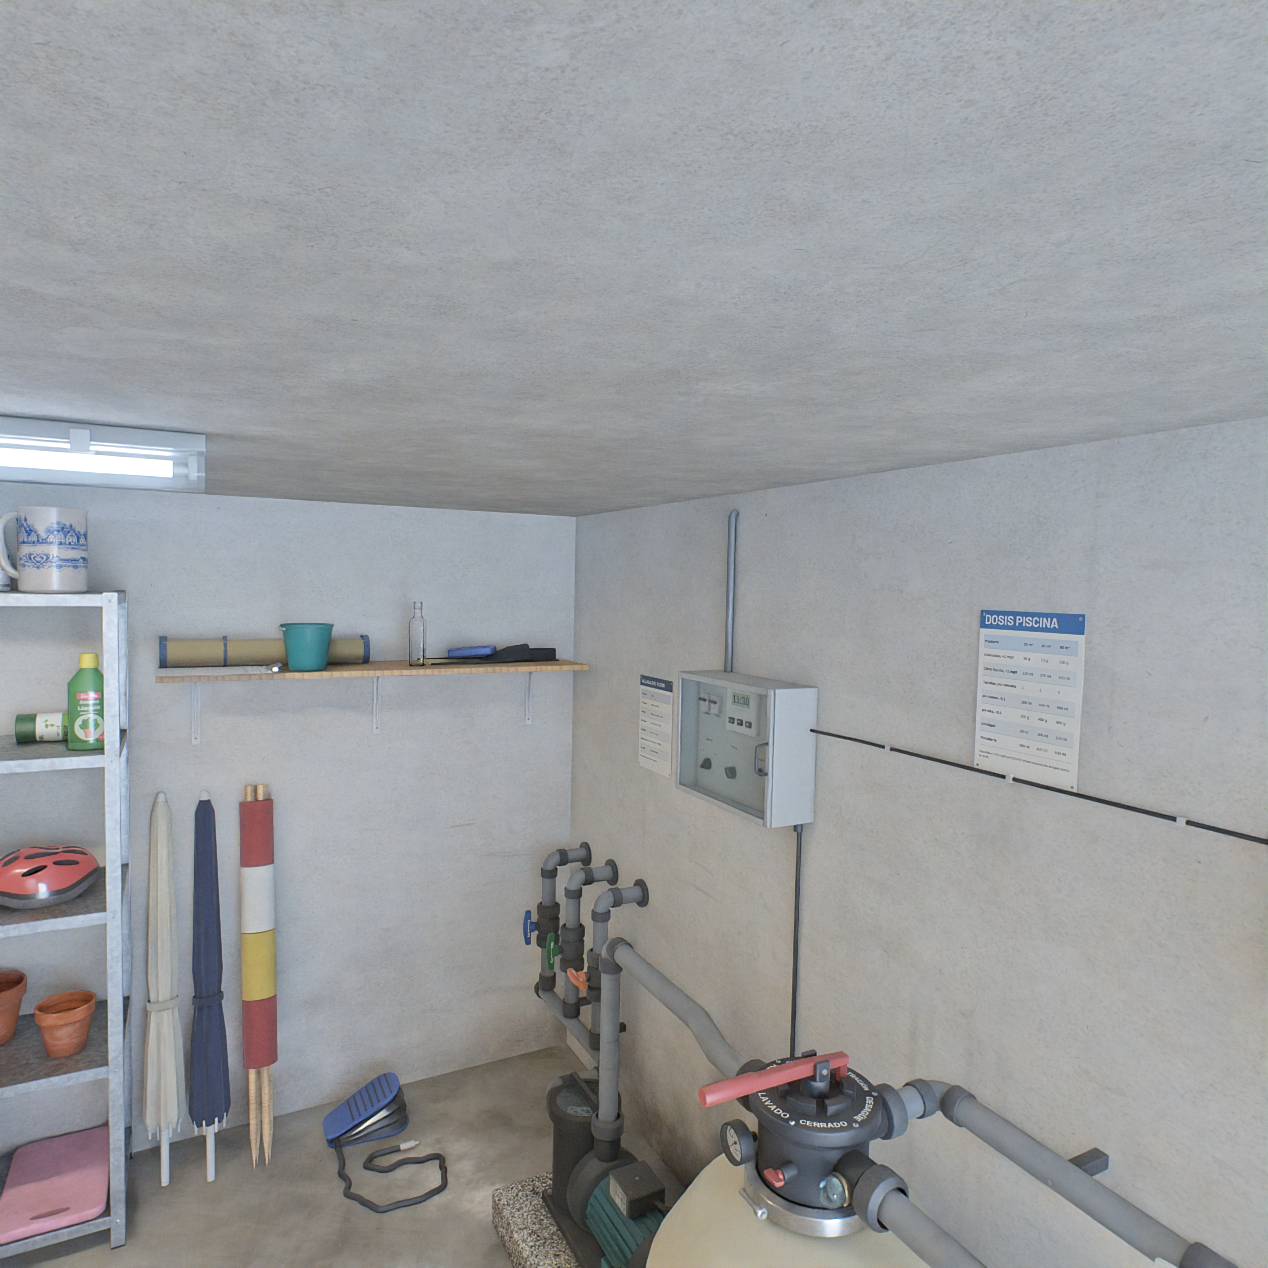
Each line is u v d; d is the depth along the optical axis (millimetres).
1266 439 1170
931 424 1280
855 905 1897
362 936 2961
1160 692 1300
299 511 2785
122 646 2570
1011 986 1539
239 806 2700
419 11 374
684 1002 1828
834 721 1955
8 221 609
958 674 1640
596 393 1120
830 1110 1355
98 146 499
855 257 641
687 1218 1426
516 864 3213
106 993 2609
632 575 2835
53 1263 2232
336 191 550
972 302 735
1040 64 402
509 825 3191
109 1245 2296
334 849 2899
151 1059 2520
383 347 919
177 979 2589
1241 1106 1204
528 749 3209
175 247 650
